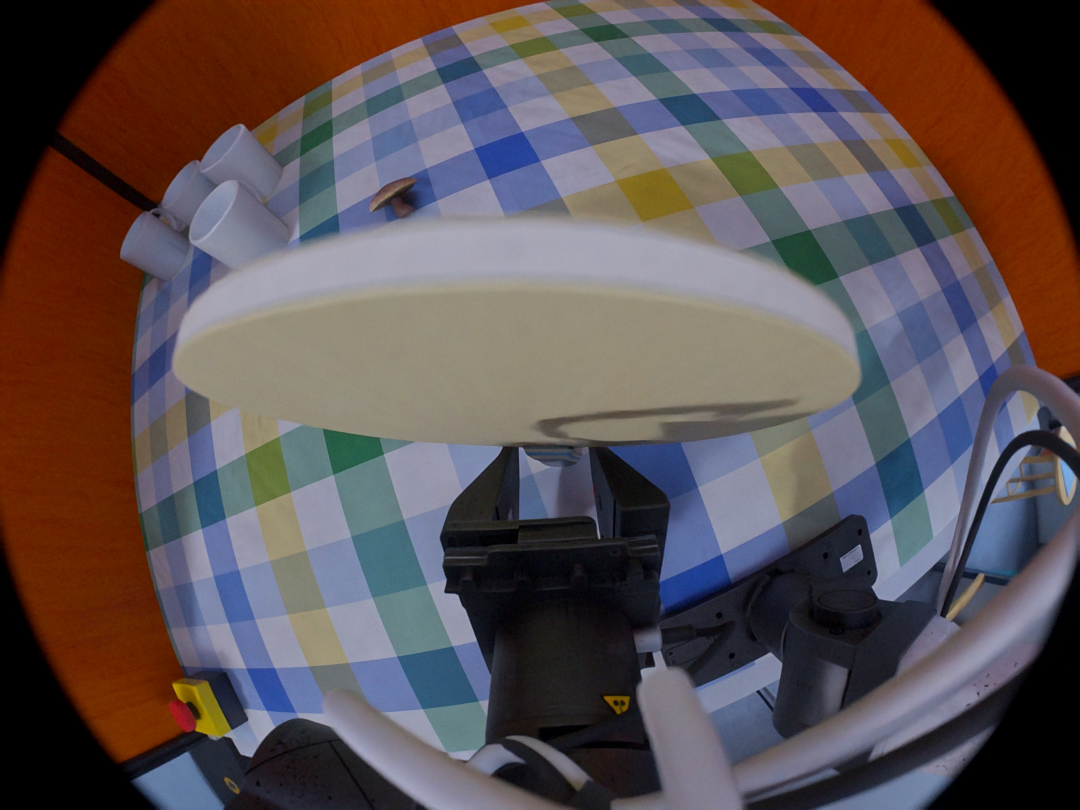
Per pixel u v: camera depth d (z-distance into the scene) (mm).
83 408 260
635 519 140
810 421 256
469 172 334
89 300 283
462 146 343
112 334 330
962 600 601
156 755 143
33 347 176
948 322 249
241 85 339
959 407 234
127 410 344
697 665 97
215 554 292
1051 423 796
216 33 229
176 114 303
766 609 202
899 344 255
